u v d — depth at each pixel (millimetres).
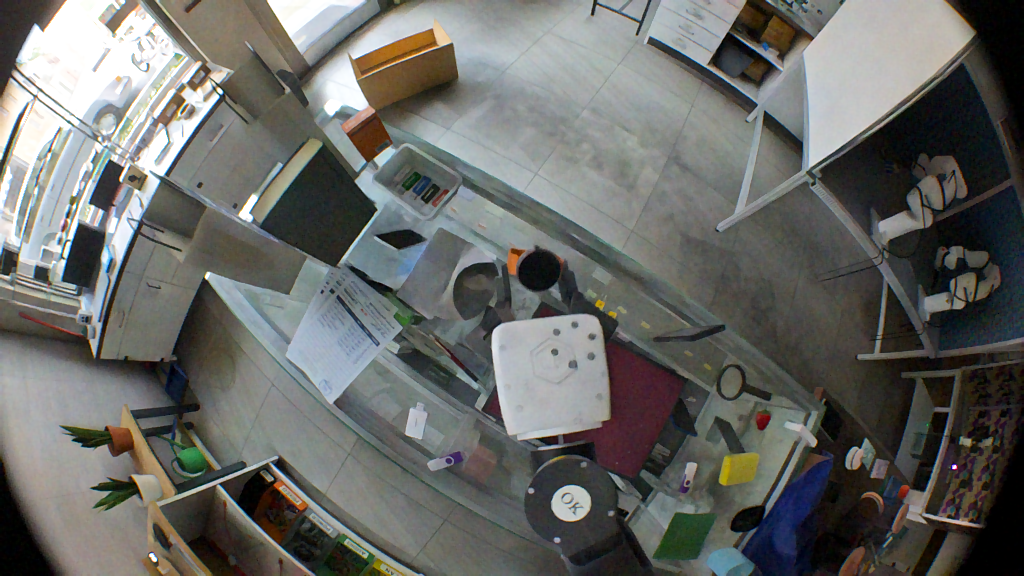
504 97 1741
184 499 637
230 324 1478
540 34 1876
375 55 1737
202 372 1415
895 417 1262
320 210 433
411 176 582
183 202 386
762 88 1618
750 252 1552
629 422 498
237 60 1209
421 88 1727
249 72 383
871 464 477
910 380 1315
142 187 893
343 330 532
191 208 410
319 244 475
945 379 1189
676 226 1577
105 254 764
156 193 318
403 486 1327
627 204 1600
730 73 1672
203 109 963
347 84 1799
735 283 1516
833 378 1384
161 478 714
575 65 1807
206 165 1134
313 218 428
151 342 1157
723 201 1612
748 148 1699
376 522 1280
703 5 1284
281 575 766
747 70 1682
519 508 493
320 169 384
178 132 946
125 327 934
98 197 728
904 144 798
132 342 1003
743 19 1358
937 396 1155
